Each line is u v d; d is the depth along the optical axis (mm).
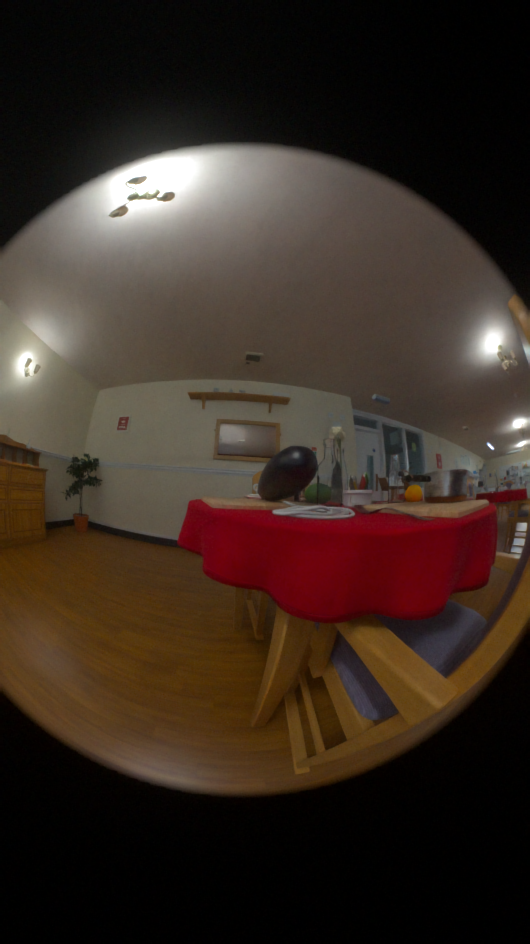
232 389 2582
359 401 2703
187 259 684
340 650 210
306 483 390
